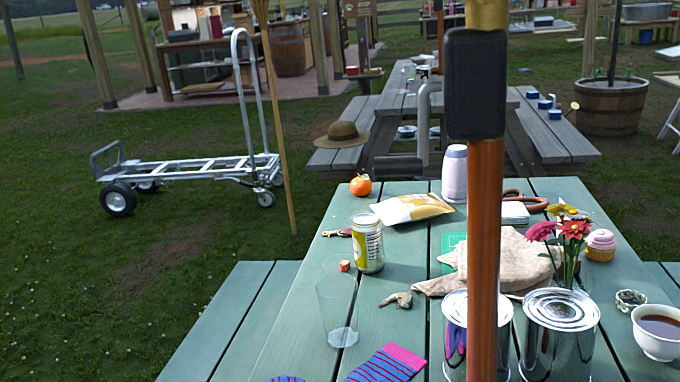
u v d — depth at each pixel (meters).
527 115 3.165
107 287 2.556
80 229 3.316
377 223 0.994
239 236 2.972
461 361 0.692
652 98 5.052
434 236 1.157
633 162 3.453
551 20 11.710
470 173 0.507
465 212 1.261
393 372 0.753
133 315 2.292
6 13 9.342
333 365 0.786
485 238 0.523
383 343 0.823
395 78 3.279
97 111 7.638
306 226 3.010
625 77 4.211
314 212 3.195
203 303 2.306
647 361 0.723
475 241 0.530
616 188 3.074
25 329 2.267
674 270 1.415
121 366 1.960
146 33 17.107
